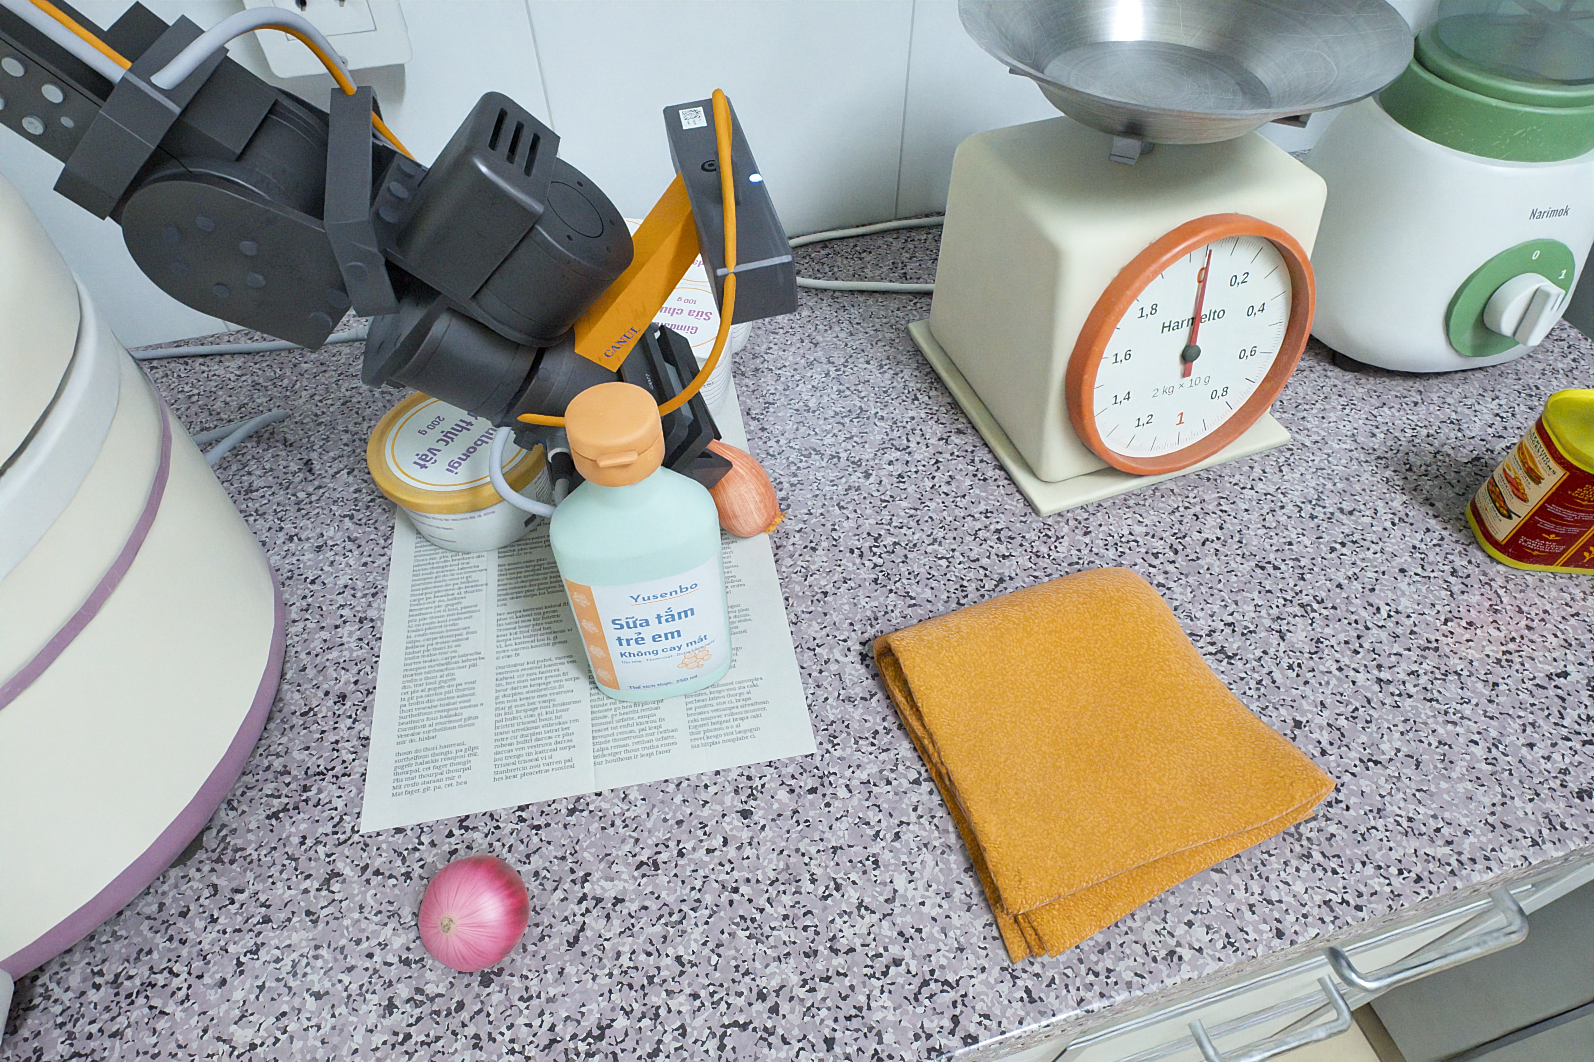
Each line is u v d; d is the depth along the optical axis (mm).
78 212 572
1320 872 402
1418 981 1013
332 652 480
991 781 413
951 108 685
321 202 348
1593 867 654
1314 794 399
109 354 331
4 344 273
